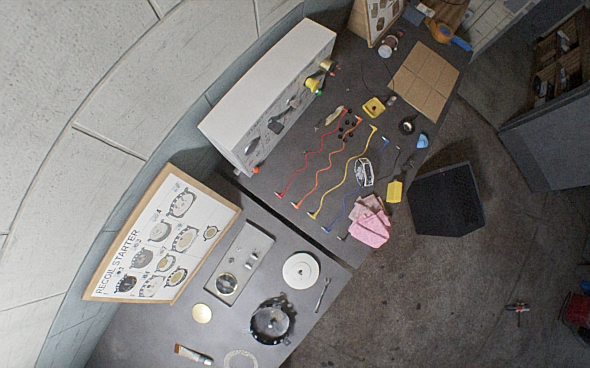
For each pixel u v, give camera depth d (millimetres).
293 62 495
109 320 672
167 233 551
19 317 259
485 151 1707
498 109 1775
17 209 199
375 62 832
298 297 709
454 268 1565
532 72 1855
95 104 239
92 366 651
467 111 1761
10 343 248
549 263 1553
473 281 1547
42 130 188
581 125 929
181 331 687
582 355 1356
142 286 560
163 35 260
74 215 309
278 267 722
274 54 499
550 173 1367
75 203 299
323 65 575
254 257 711
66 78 181
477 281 1546
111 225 424
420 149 781
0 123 136
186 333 686
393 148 780
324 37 508
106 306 596
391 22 850
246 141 507
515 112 1779
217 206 650
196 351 677
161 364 666
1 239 188
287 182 760
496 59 1876
